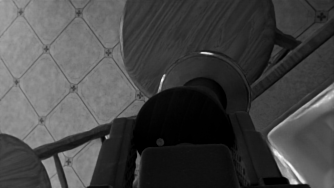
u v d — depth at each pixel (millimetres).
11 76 1770
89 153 1611
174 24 781
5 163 962
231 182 92
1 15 1787
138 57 810
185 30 773
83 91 1617
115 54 1553
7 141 957
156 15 794
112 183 135
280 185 118
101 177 138
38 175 921
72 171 1646
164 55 790
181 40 776
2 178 970
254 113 435
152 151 106
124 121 177
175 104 159
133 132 173
